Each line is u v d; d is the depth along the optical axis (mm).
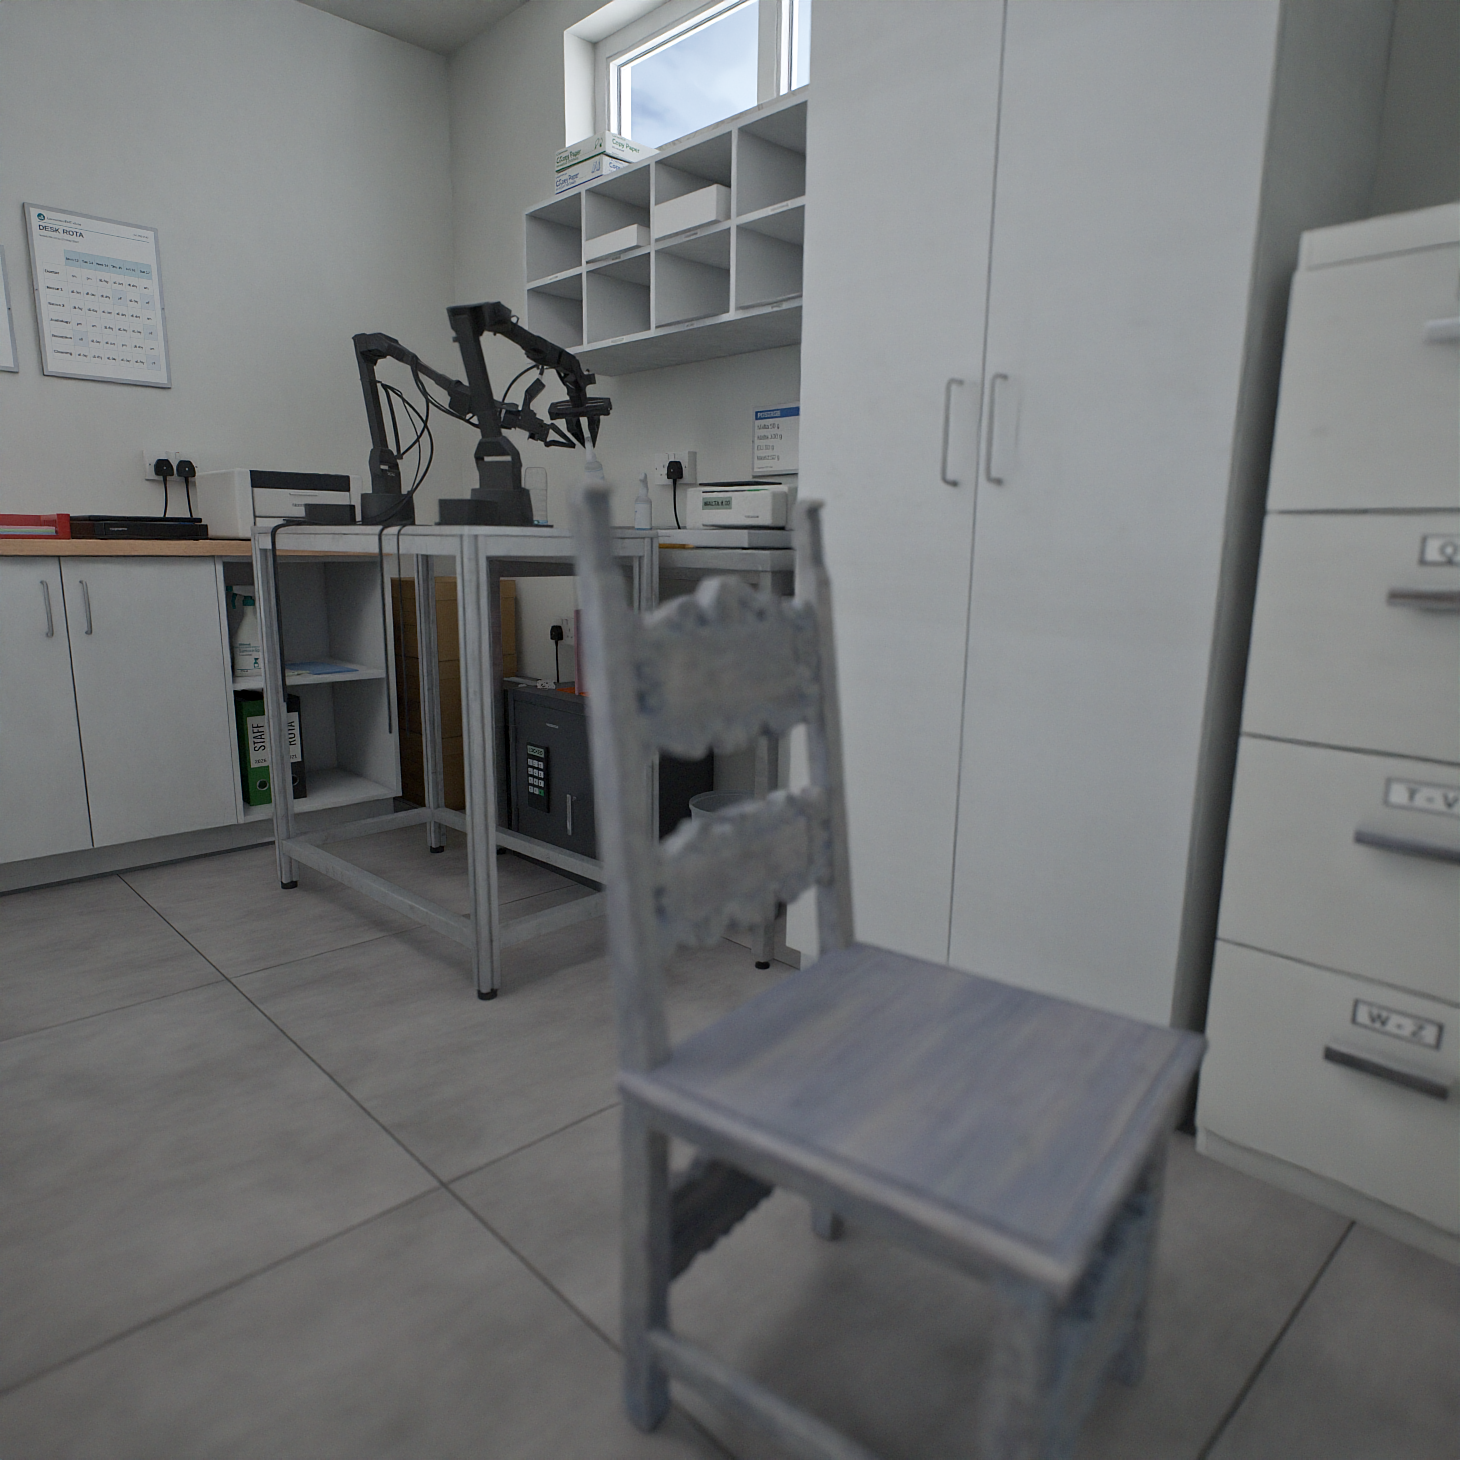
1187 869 1472
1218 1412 1078
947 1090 935
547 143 3084
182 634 2695
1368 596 1267
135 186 2864
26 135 2678
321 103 3173
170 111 2896
